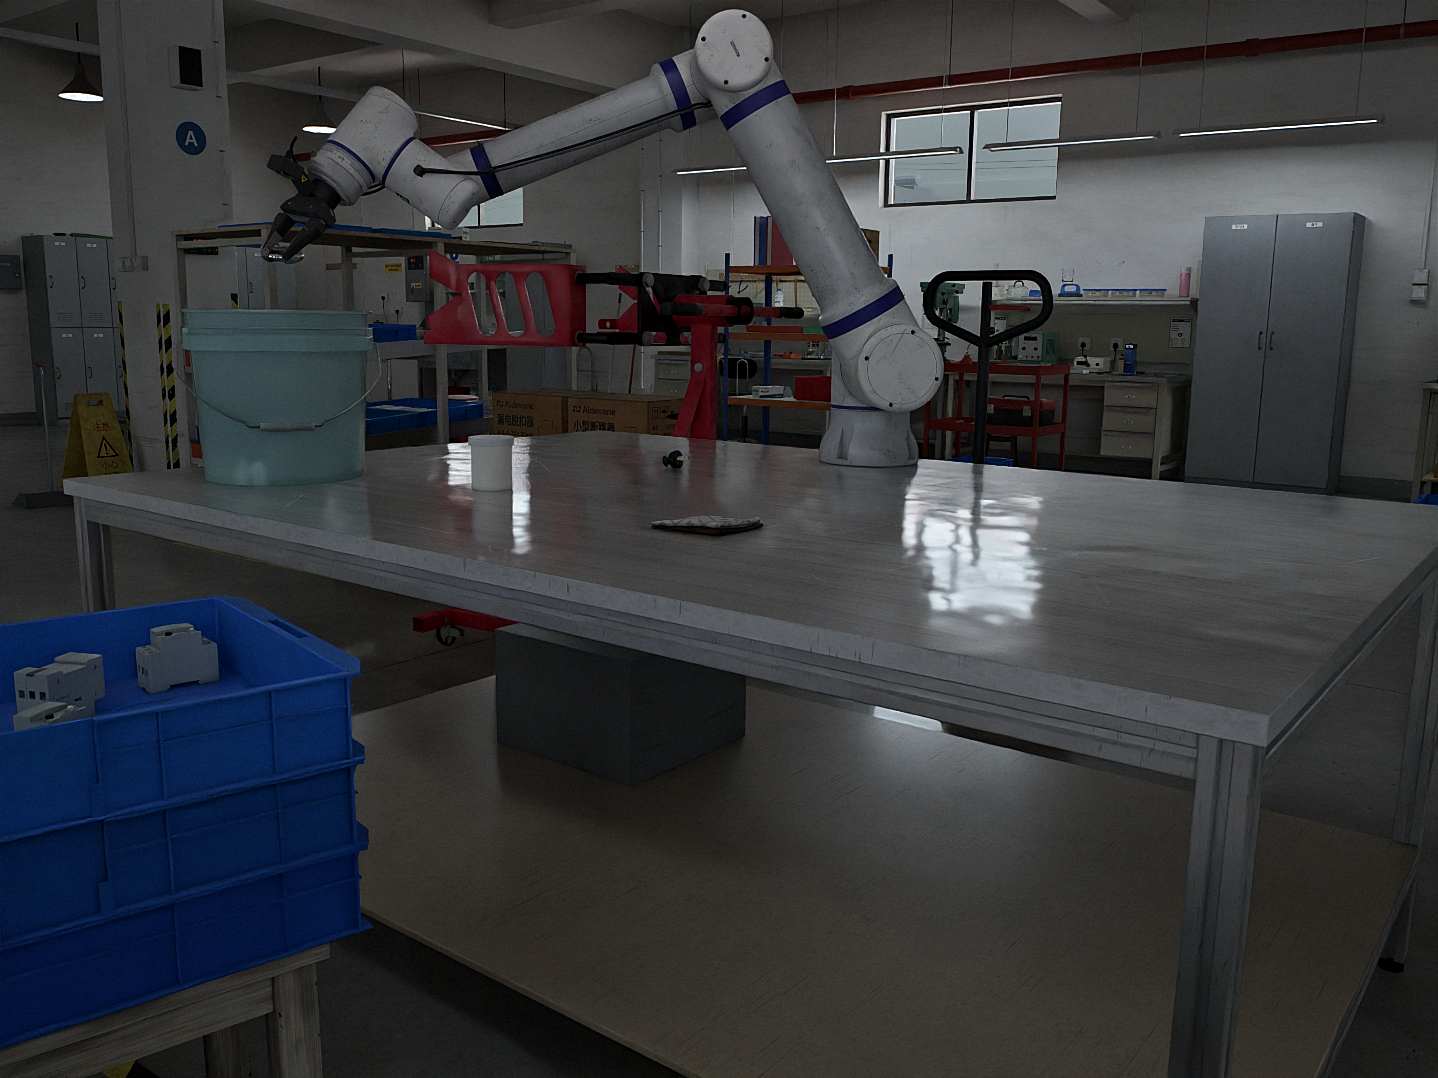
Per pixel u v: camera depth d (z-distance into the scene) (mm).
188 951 1109
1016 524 1658
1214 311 7845
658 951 1582
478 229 12433
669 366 10239
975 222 9202
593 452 2491
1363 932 1651
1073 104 8632
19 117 11179
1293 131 7807
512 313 11719
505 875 1792
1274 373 7679
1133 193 8470
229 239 5088
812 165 2062
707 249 10737
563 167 2204
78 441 6947
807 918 1676
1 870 995
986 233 9162
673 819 2004
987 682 983
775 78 2040
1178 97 8200
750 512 1730
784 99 2045
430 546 1437
